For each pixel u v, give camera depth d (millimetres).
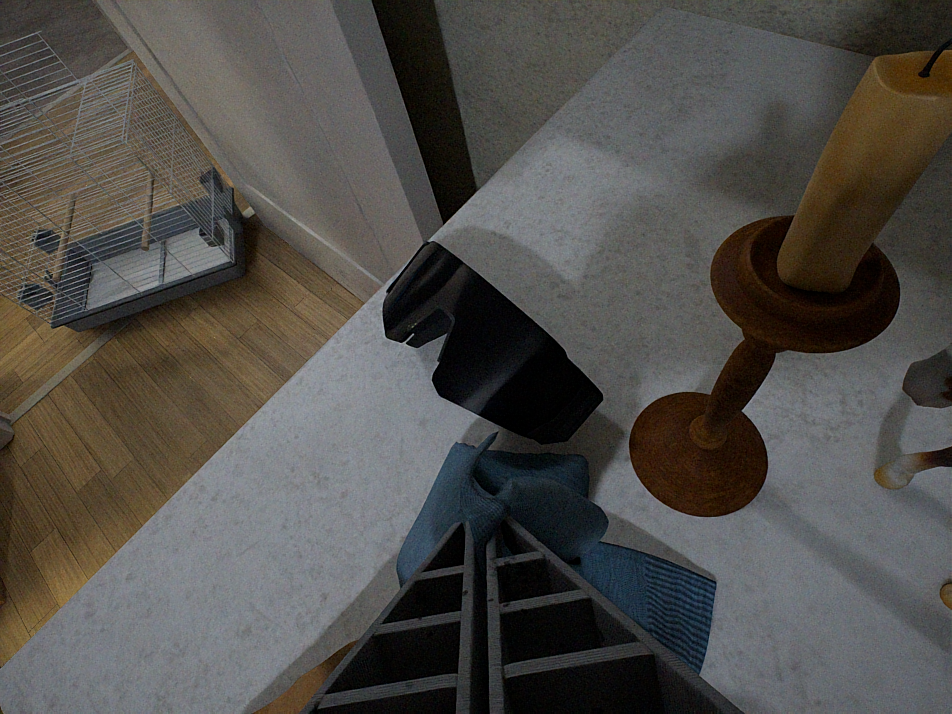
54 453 1270
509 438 265
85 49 2256
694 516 232
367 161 626
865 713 190
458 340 248
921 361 137
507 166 356
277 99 692
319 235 1132
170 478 1177
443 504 125
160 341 1377
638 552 219
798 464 234
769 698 197
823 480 229
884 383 243
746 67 358
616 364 273
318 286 1365
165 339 1377
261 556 260
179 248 1510
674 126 345
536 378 239
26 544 1166
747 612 211
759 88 347
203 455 1189
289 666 234
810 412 243
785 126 327
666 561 219
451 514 114
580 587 76
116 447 1244
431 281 268
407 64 718
